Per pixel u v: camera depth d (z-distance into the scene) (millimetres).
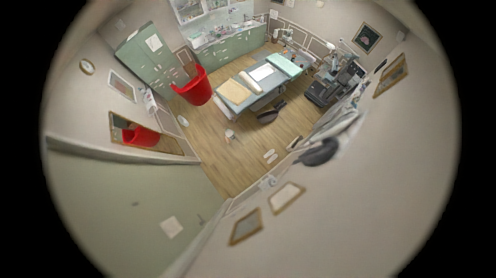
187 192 1266
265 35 2985
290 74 1978
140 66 1430
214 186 2145
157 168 1050
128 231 310
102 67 627
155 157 1025
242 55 3064
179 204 977
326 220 291
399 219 79
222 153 2325
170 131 1853
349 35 1456
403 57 401
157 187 867
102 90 597
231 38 2257
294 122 2469
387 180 199
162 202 791
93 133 390
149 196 701
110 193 371
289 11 2011
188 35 1922
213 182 2167
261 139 2386
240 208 1179
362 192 264
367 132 522
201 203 1350
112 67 851
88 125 358
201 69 2062
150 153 991
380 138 371
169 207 822
